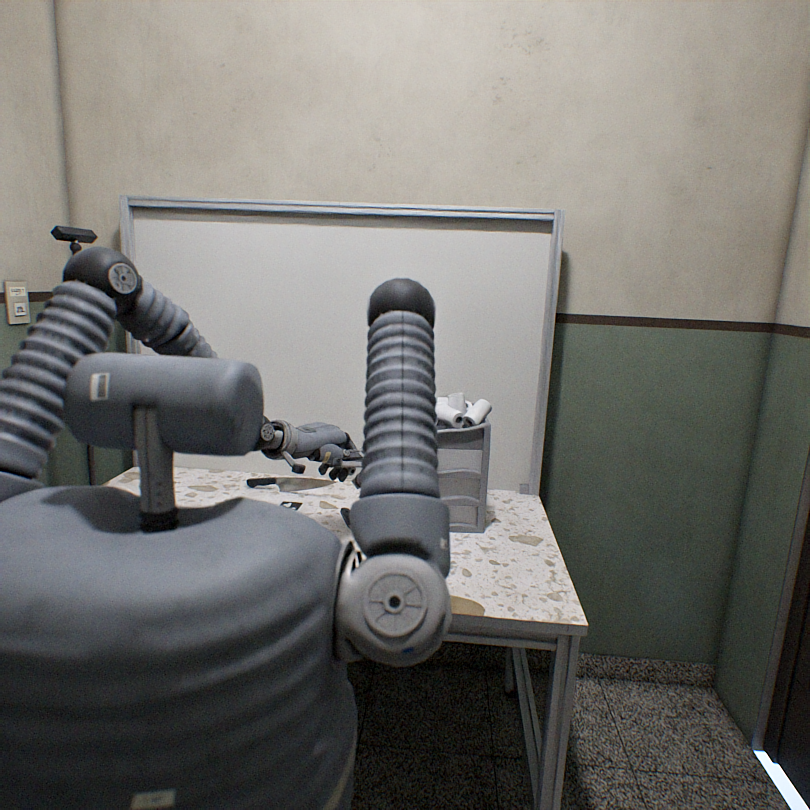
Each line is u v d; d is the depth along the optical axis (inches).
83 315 33.03
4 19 60.93
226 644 20.08
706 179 66.70
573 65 65.34
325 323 70.06
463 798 60.61
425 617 24.35
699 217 67.58
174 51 68.16
